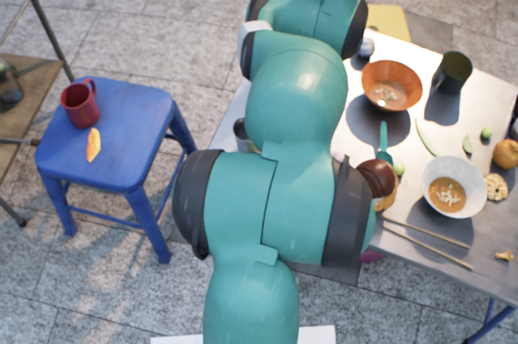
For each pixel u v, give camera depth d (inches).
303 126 20.80
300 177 21.26
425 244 46.20
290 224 21.37
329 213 21.11
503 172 47.59
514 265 45.90
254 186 21.25
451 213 46.15
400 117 48.84
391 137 48.45
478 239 46.41
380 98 48.49
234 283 21.66
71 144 52.73
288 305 22.02
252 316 21.59
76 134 52.93
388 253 46.61
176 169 62.13
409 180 47.59
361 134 48.56
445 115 48.82
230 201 21.51
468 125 48.58
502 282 45.64
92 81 51.38
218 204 21.68
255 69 24.85
